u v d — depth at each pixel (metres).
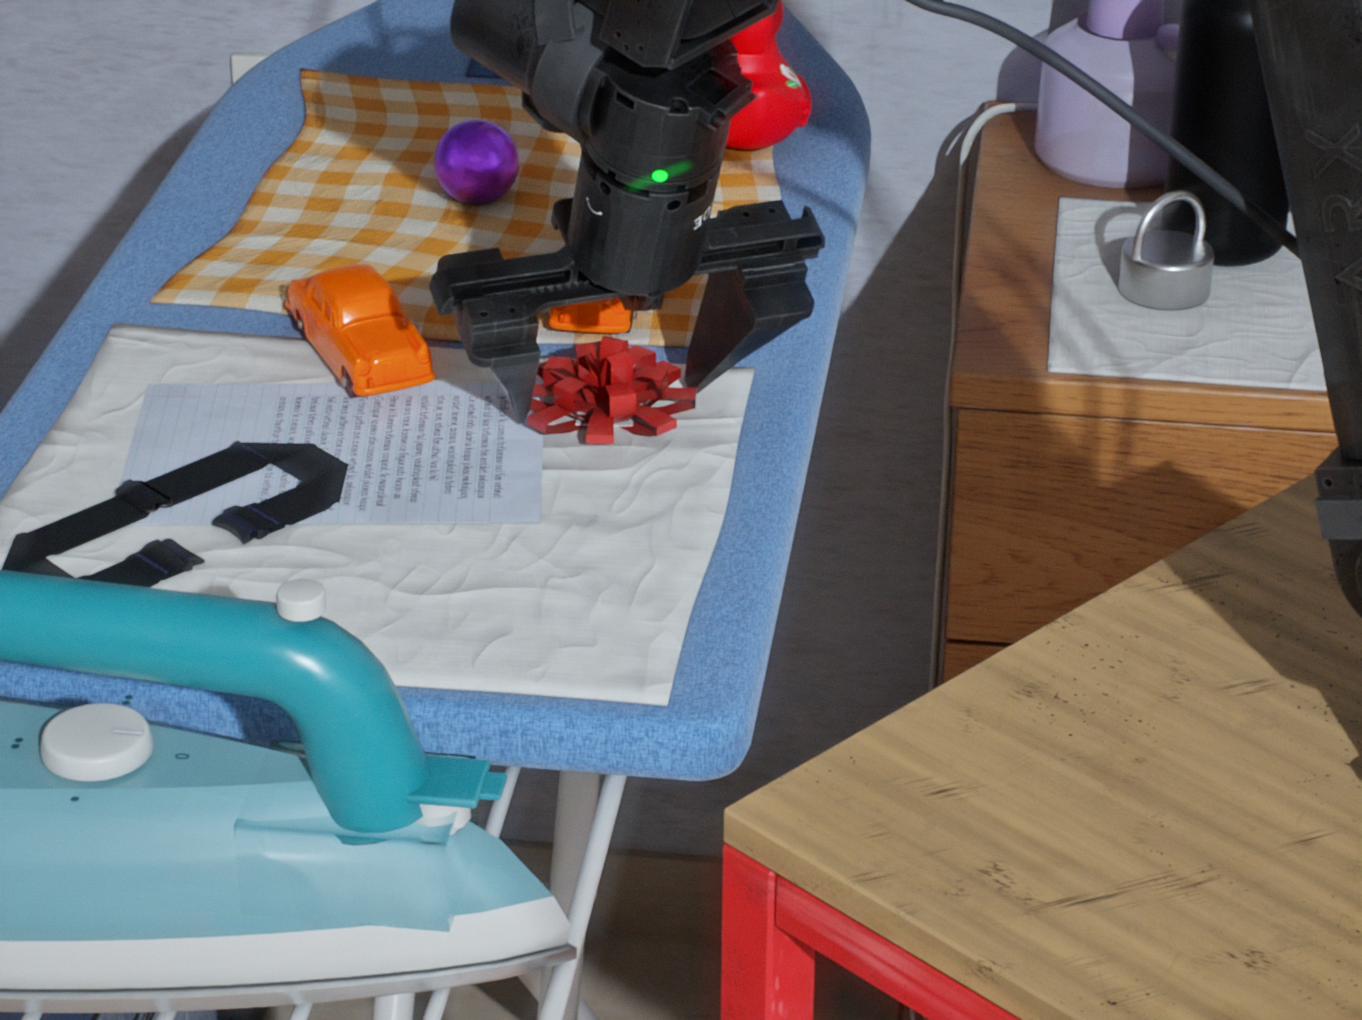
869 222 2.131
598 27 1.207
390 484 1.313
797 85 1.620
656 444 1.346
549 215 1.556
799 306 1.320
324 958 1.049
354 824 1.035
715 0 1.159
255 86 1.706
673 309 1.462
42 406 1.377
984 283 1.815
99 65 2.151
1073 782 1.156
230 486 1.311
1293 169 1.055
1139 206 1.908
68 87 2.163
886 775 1.159
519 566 1.256
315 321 1.403
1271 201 1.811
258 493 1.306
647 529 1.282
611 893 2.434
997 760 1.168
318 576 1.249
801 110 1.616
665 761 1.165
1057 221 1.891
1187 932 1.077
